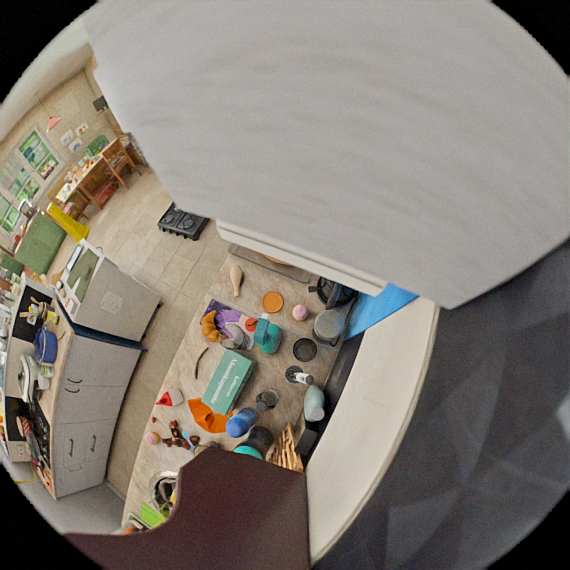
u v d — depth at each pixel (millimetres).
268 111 76
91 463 806
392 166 79
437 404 121
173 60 51
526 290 74
